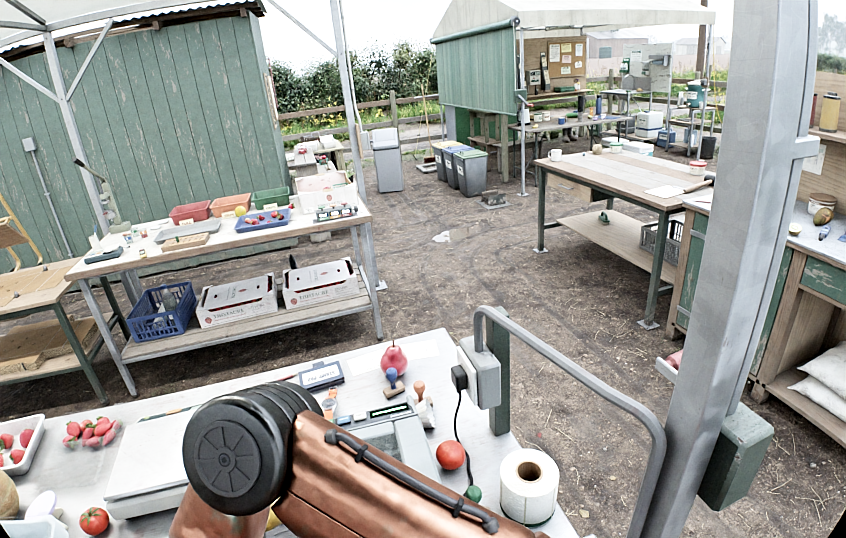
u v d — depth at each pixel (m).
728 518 1.410
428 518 0.290
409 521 0.288
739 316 0.381
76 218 3.613
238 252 4.173
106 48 3.207
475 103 5.934
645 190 2.473
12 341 2.387
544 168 3.363
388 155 5.733
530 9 4.451
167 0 2.292
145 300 2.646
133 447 0.831
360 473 0.306
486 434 0.900
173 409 1.051
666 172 2.784
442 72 6.926
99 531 0.709
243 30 3.476
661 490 0.510
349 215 2.350
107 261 2.105
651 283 2.466
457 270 3.531
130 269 2.127
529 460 0.723
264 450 0.303
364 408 1.006
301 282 2.693
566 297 2.982
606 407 2.022
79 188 3.534
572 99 8.391
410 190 5.951
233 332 2.440
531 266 3.468
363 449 0.313
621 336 2.514
